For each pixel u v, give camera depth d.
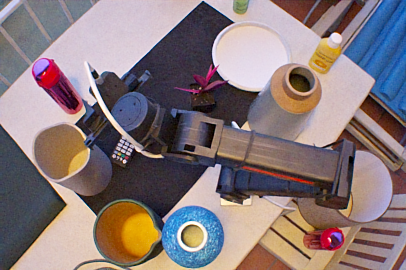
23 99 0.970
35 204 0.871
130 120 0.487
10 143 0.923
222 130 0.517
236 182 0.732
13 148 0.919
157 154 0.570
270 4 1.057
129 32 1.029
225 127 0.519
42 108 0.962
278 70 0.747
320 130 0.940
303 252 1.124
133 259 0.750
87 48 1.015
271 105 0.759
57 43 1.022
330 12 1.524
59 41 1.024
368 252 0.960
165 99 0.962
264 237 1.132
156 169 0.908
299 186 0.600
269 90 0.747
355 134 1.459
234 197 0.763
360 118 1.378
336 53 0.873
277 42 1.005
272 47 1.004
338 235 0.908
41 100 0.969
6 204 0.877
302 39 1.021
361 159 0.975
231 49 1.002
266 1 1.060
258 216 0.877
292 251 1.117
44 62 0.746
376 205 0.954
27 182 0.892
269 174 0.530
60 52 1.013
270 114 0.786
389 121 1.710
